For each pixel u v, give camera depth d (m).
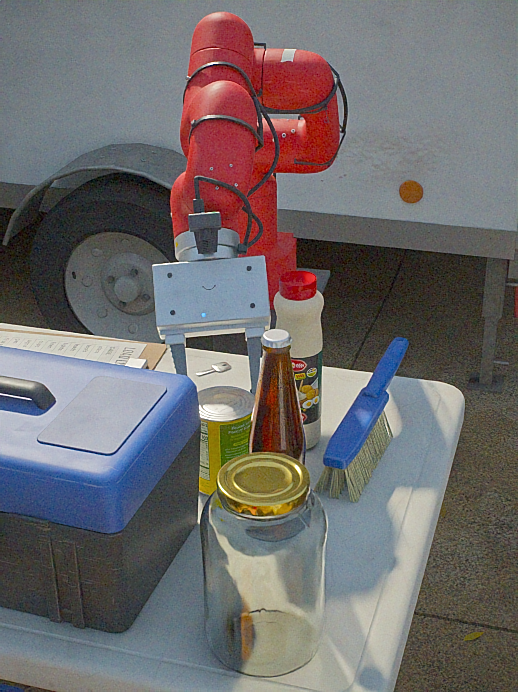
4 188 2.966
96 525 0.954
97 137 2.817
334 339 3.163
